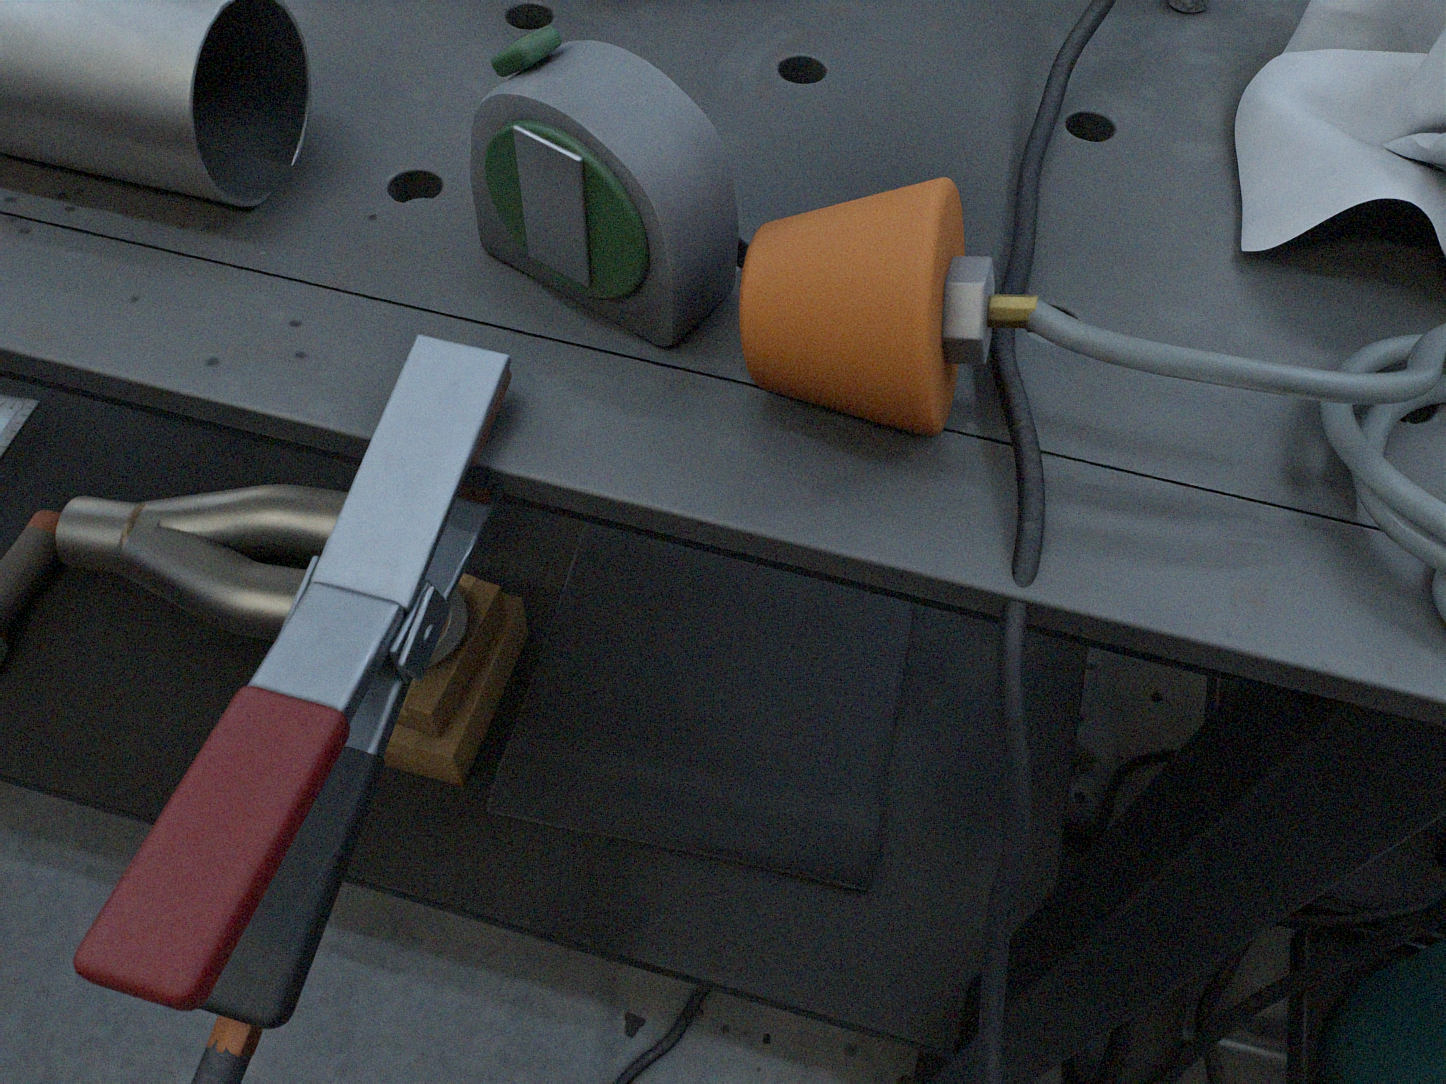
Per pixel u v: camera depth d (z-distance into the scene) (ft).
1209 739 1.571
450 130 1.305
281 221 1.214
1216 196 1.289
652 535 1.323
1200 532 1.037
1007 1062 2.693
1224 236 1.254
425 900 2.972
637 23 1.429
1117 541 1.029
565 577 3.508
